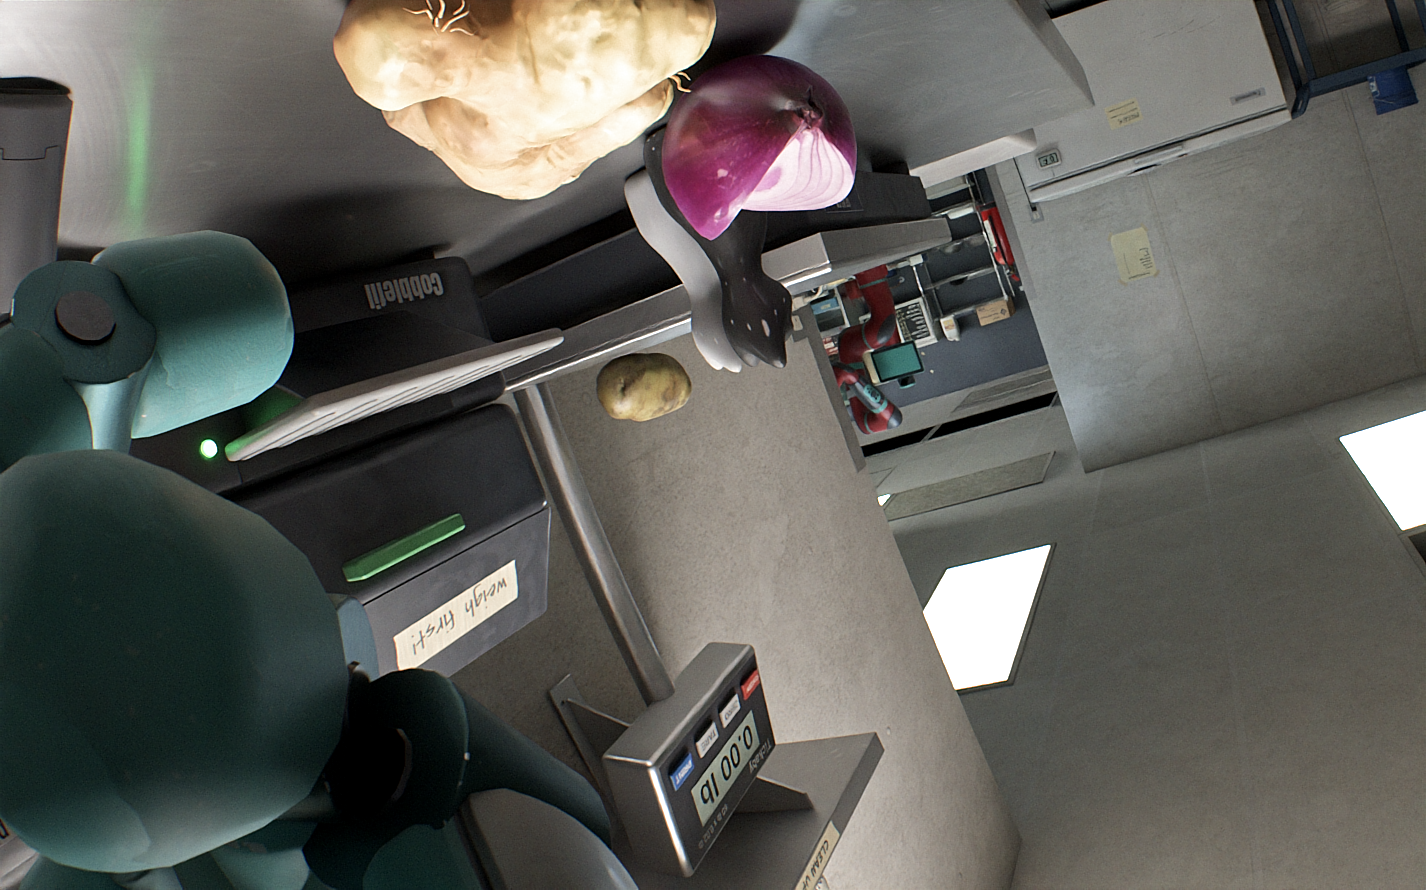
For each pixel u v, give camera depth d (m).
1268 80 3.670
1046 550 3.815
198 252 0.062
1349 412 4.330
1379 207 4.400
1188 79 3.716
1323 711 2.031
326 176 0.205
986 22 0.345
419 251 0.348
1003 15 0.343
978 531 4.410
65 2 0.071
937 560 4.153
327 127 0.175
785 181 0.290
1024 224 4.666
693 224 0.266
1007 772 2.207
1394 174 4.363
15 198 0.079
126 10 0.085
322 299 0.279
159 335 0.054
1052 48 0.455
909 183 0.677
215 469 0.213
